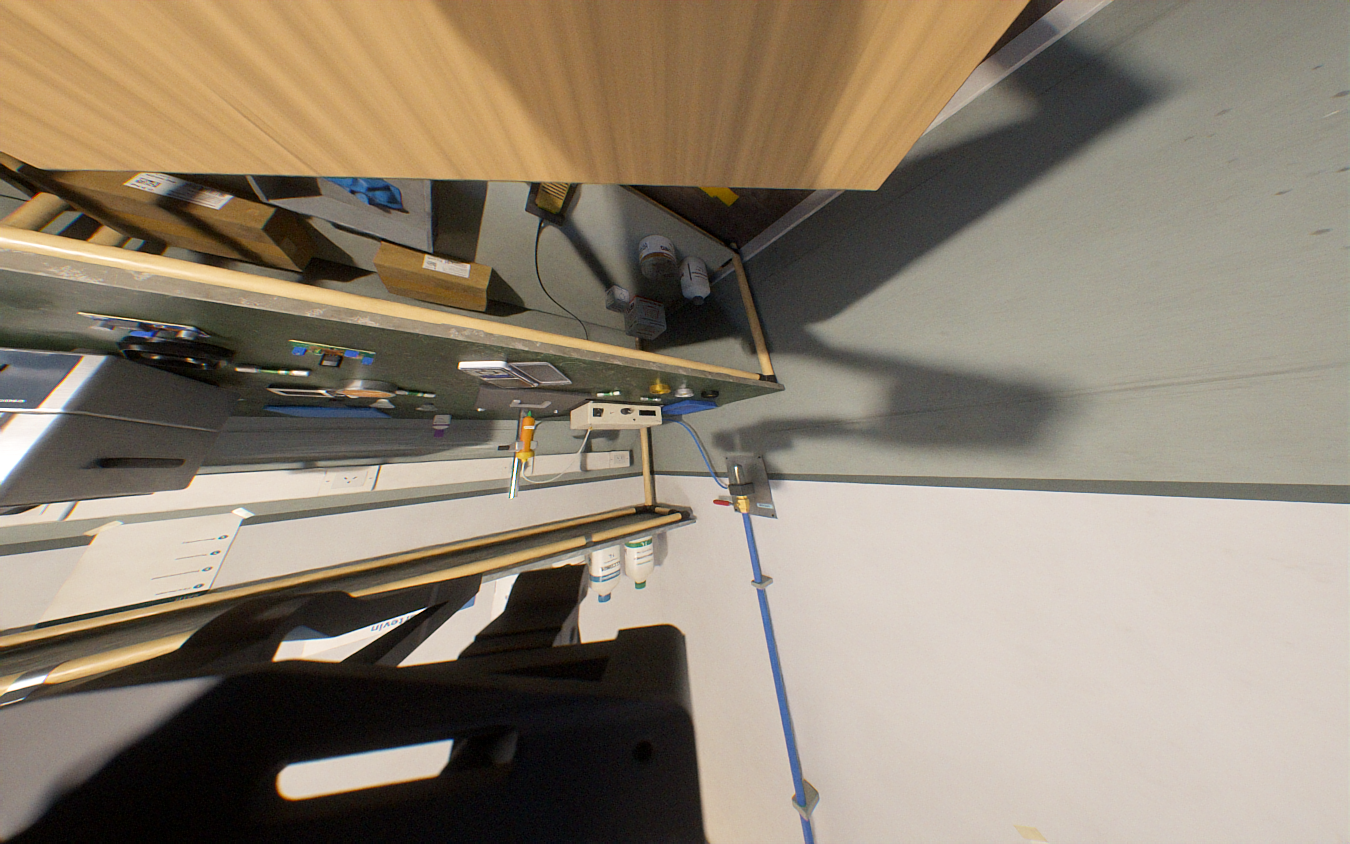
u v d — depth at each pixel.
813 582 0.623
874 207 0.653
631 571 0.811
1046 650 0.378
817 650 0.594
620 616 0.918
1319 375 0.281
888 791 0.475
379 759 0.564
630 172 0.163
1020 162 0.475
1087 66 0.434
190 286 0.211
